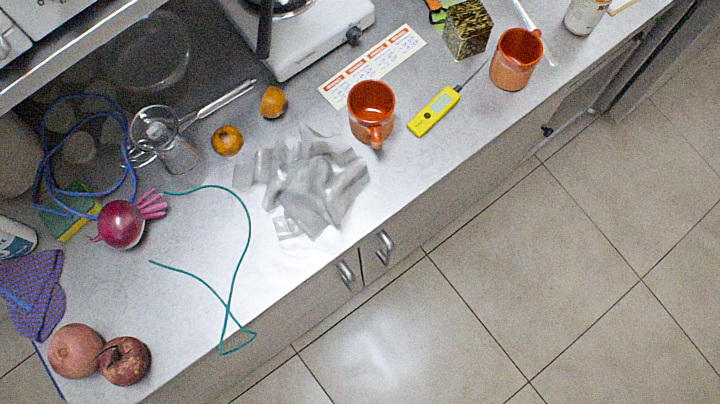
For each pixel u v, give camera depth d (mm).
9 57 517
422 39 1022
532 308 1728
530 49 950
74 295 884
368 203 927
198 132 972
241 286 887
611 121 1924
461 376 1668
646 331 1696
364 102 956
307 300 1155
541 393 1646
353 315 1732
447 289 1753
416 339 1706
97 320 871
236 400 1654
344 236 911
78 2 527
